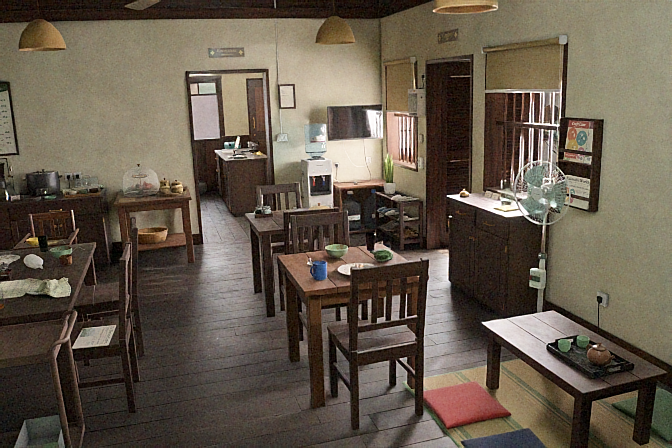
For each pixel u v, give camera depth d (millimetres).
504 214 4259
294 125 7134
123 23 6316
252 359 3971
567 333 3222
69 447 2572
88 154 6496
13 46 6035
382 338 3178
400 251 6490
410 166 6738
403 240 6493
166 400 3456
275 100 7000
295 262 3653
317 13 6900
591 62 3759
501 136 5133
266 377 3711
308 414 3264
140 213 6806
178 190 6217
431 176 6340
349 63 7175
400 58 6706
